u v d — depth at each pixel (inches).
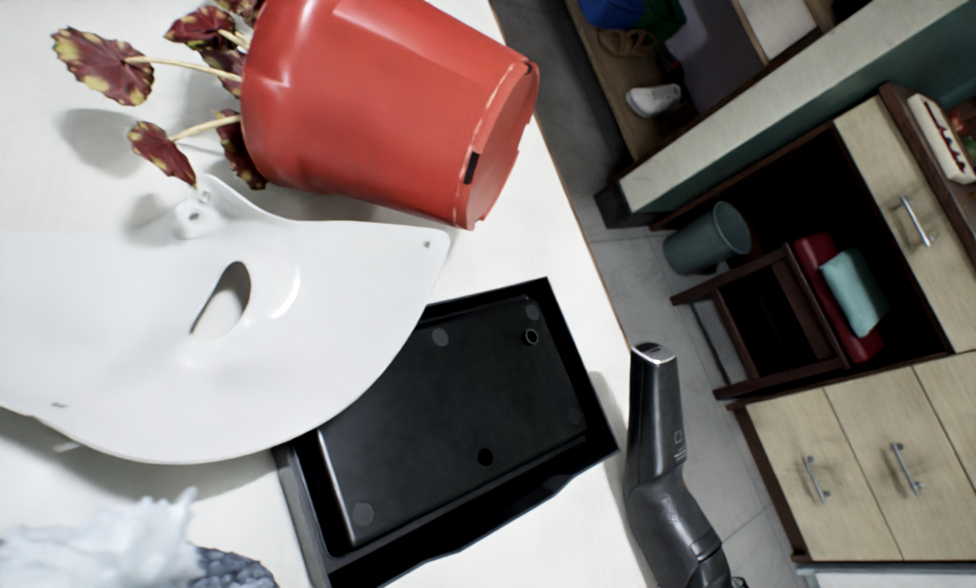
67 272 9.03
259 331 9.55
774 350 78.75
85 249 9.40
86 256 9.35
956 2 41.15
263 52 8.82
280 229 10.14
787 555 64.29
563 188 17.69
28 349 7.76
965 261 48.34
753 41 55.52
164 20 11.98
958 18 43.07
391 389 10.73
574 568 12.70
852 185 68.41
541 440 12.30
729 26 78.03
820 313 56.76
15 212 9.17
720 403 67.81
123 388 7.73
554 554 12.54
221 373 8.74
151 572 3.00
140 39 11.51
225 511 9.28
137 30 11.54
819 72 48.56
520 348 12.94
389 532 9.79
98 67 8.75
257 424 7.66
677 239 71.04
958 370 49.71
